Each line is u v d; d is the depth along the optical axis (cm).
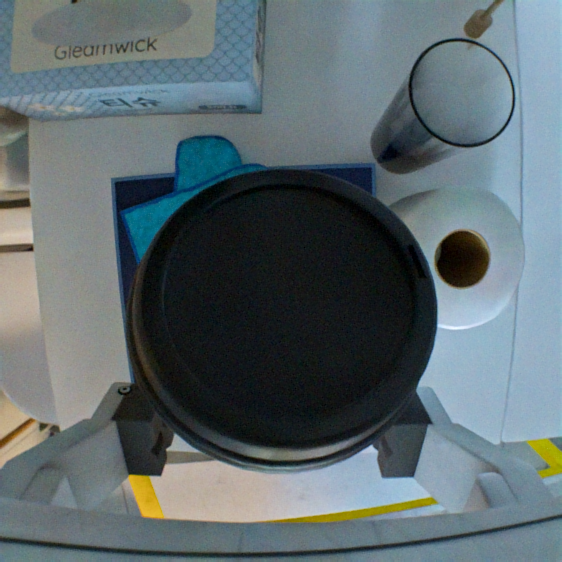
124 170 37.1
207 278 7.4
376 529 5.1
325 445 6.3
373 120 35.8
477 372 39.1
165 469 96.9
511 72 34.6
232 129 36.3
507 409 39.7
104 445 7.9
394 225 8.0
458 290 27.9
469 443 7.8
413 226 27.2
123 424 8.2
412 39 34.5
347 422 6.4
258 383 6.7
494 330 38.4
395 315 7.4
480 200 26.9
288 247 7.9
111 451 8.1
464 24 34.1
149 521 5.0
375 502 96.6
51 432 124.6
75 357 40.1
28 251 79.1
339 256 7.9
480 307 28.1
